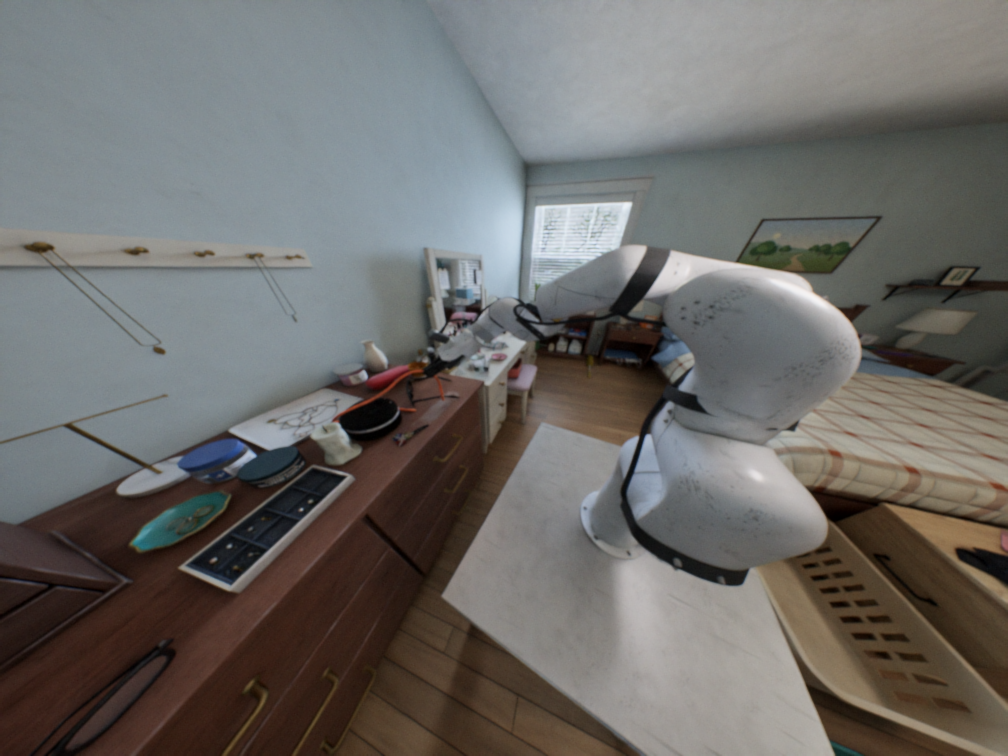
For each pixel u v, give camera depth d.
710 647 0.290
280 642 0.292
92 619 0.245
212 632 0.239
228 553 0.299
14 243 0.289
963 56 0.888
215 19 0.394
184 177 0.401
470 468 0.906
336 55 0.562
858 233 1.633
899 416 1.002
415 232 0.937
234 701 0.255
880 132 1.370
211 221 0.440
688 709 0.248
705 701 0.253
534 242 2.360
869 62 0.924
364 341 0.766
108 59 0.322
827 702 0.574
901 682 0.569
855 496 0.769
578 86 1.086
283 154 0.513
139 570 0.284
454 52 0.913
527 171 1.993
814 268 1.807
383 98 0.692
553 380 2.175
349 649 0.433
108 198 0.344
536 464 0.551
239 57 0.427
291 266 0.562
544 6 0.757
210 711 0.235
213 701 0.235
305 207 0.573
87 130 0.320
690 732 0.236
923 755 0.514
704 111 1.232
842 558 0.735
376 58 0.648
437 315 1.062
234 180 0.455
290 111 0.508
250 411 0.563
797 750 0.228
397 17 0.677
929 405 1.095
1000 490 0.661
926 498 0.708
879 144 1.404
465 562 0.366
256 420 0.545
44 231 0.303
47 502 0.353
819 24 0.789
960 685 0.505
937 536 0.627
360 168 0.676
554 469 0.539
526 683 0.589
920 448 0.814
